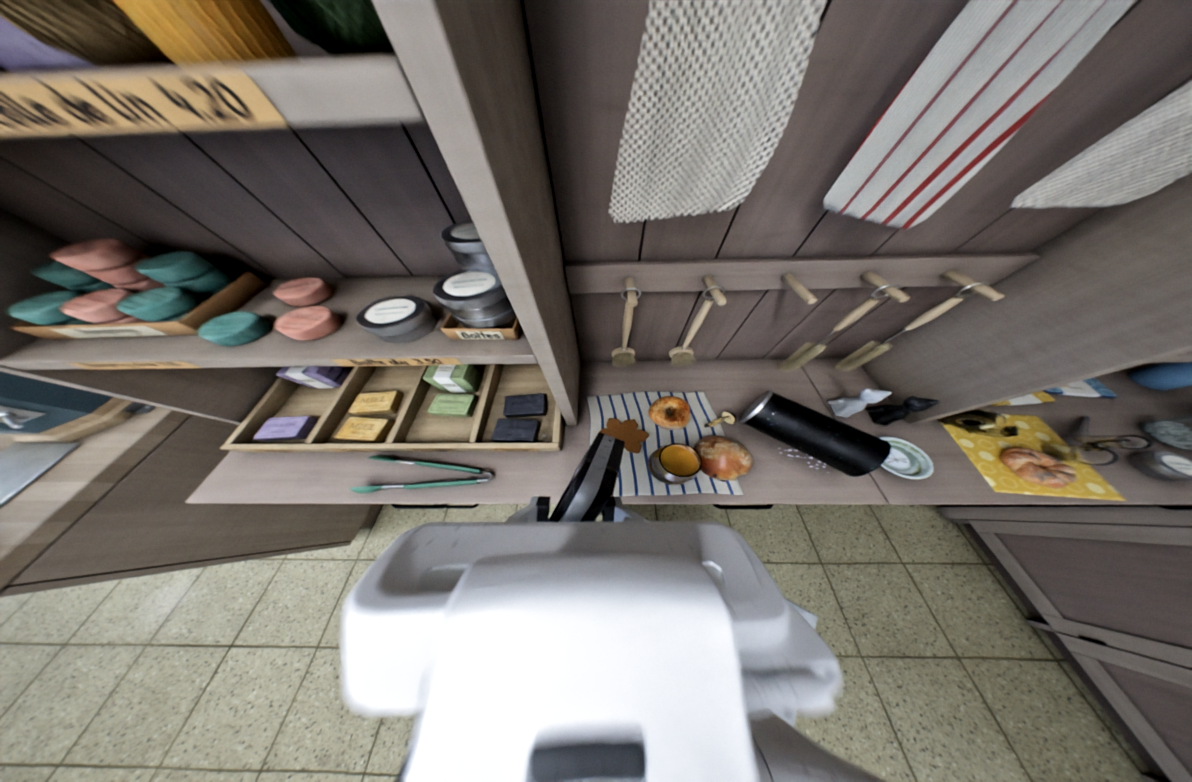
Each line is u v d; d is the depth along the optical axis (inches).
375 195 13.30
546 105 10.31
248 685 35.92
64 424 22.53
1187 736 27.10
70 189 13.07
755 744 9.52
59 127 5.15
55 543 19.71
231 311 15.65
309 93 4.74
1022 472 19.61
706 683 2.23
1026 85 8.08
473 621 2.28
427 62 4.34
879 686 34.35
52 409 21.58
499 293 11.90
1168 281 12.32
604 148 11.55
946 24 8.57
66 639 39.29
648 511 47.84
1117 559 30.60
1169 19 8.48
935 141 9.31
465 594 2.45
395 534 46.66
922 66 7.94
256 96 4.76
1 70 9.51
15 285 14.27
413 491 20.57
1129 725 29.95
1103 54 9.13
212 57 4.63
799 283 16.09
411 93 4.75
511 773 1.99
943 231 14.99
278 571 43.77
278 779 31.18
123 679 36.58
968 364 19.11
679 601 2.46
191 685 36.06
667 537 6.53
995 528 39.92
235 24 4.52
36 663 37.80
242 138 11.25
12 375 20.05
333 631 39.04
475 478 21.06
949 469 20.50
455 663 2.17
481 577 2.62
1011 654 35.78
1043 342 15.85
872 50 9.06
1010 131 9.15
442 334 14.08
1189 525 26.66
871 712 33.06
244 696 35.31
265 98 4.78
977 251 16.15
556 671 2.17
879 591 40.16
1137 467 20.12
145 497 23.60
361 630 4.10
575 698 2.13
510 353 13.07
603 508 8.44
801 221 14.48
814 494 19.65
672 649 2.28
